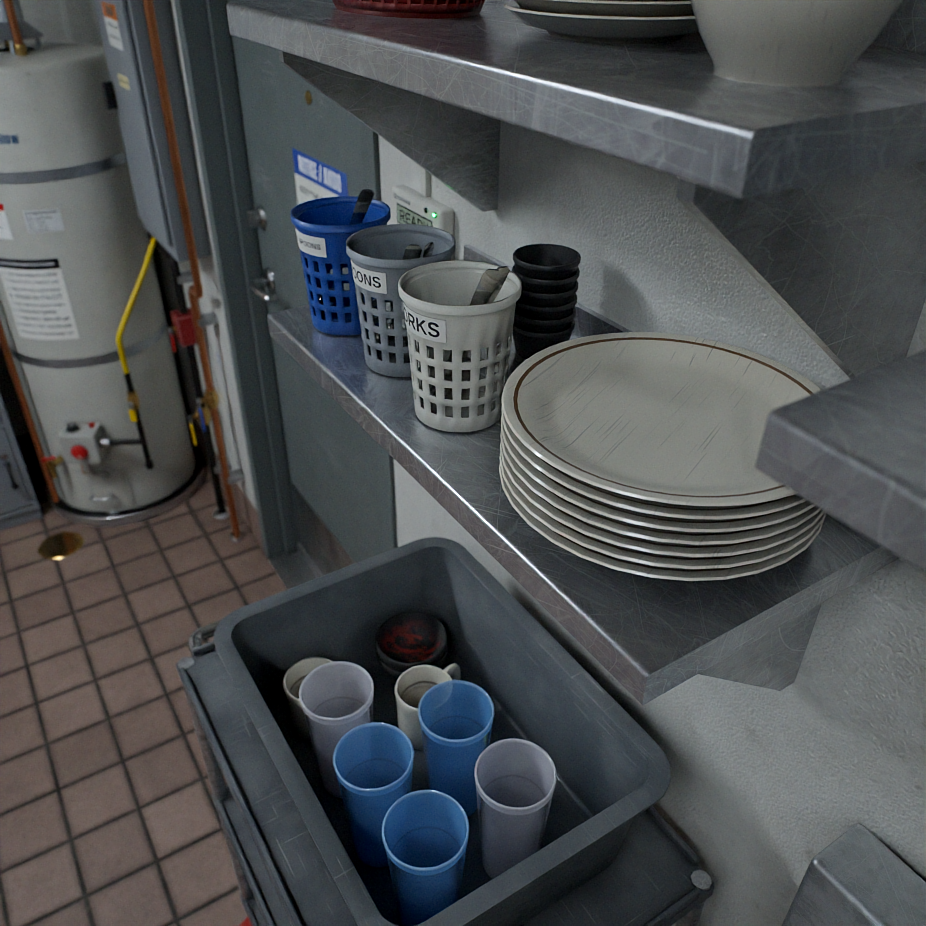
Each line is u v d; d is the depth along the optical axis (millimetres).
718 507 560
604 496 565
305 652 1208
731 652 590
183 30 1889
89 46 2438
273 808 1081
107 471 2836
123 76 2098
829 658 791
